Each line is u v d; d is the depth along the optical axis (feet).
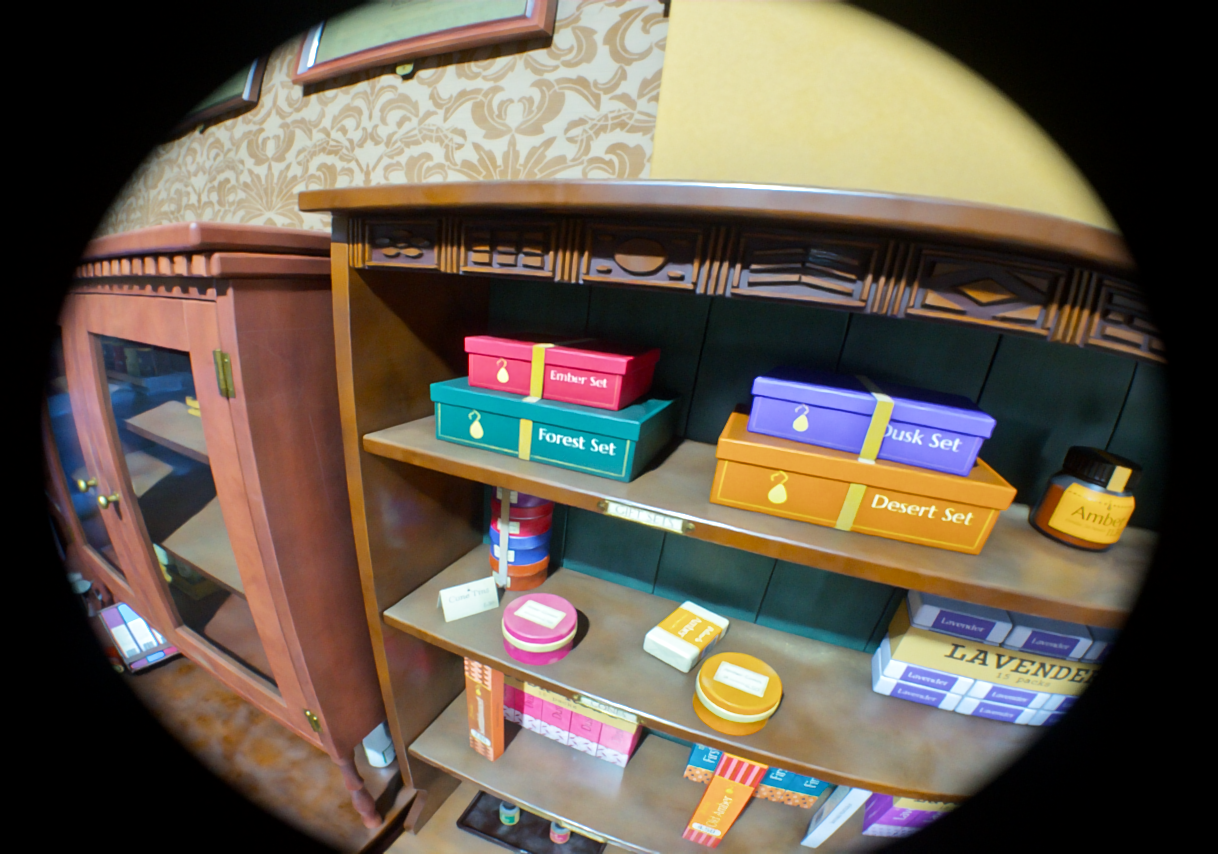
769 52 0.751
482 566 2.066
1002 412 1.314
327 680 1.777
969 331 1.285
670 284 0.942
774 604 1.798
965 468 0.981
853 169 0.767
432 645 2.081
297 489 1.488
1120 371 1.147
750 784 1.479
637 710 1.395
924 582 0.948
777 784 1.876
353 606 1.841
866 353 1.412
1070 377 1.212
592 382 1.260
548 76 1.524
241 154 2.178
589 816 1.814
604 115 1.521
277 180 2.144
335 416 1.562
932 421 0.980
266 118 2.055
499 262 1.066
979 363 1.301
